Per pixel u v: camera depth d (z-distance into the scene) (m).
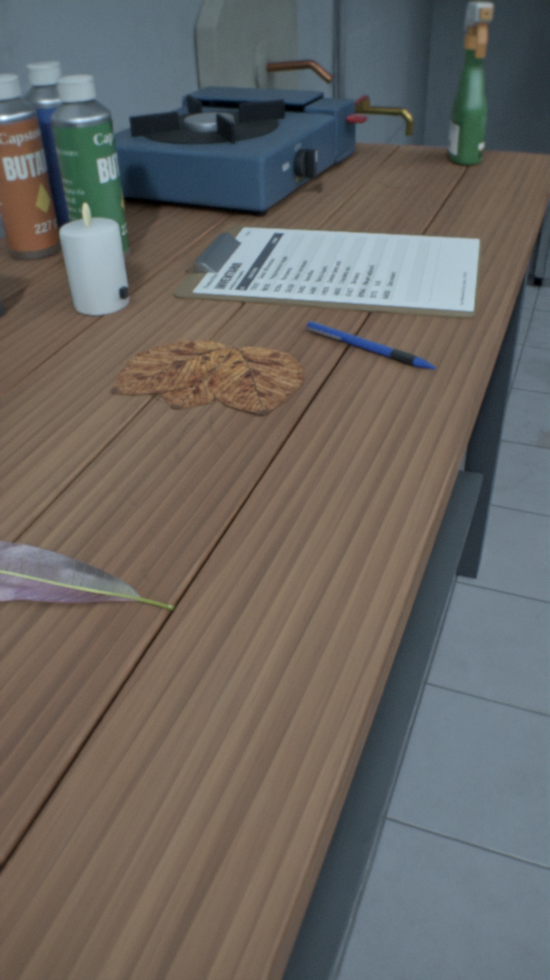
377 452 0.599
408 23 2.768
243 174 1.002
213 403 0.665
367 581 0.488
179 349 0.745
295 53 1.748
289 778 0.381
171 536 0.529
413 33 2.861
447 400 0.656
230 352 0.736
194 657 0.444
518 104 3.161
